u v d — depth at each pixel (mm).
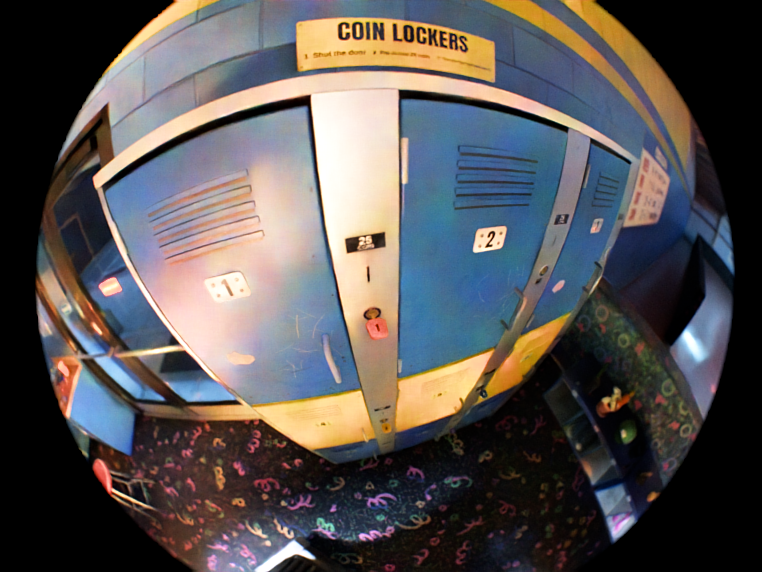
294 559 512
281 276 278
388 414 694
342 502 1026
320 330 356
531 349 722
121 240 159
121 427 817
